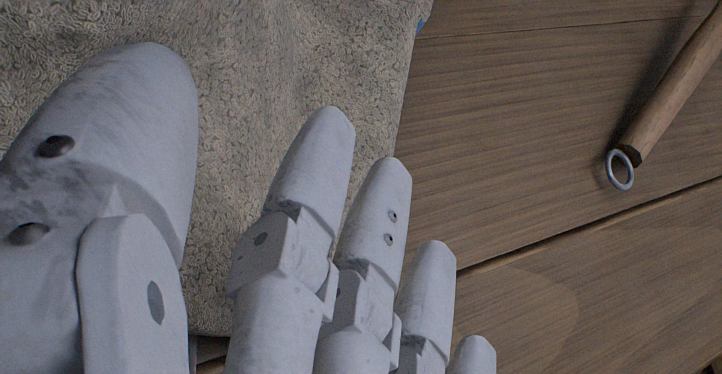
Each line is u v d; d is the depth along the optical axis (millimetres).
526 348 330
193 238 190
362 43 246
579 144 375
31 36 138
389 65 247
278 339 122
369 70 247
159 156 61
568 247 358
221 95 197
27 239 51
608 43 404
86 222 54
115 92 64
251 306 126
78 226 52
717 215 446
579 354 351
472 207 323
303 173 144
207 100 194
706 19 414
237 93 202
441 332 171
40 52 141
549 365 337
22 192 58
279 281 128
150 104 65
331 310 138
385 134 251
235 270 135
